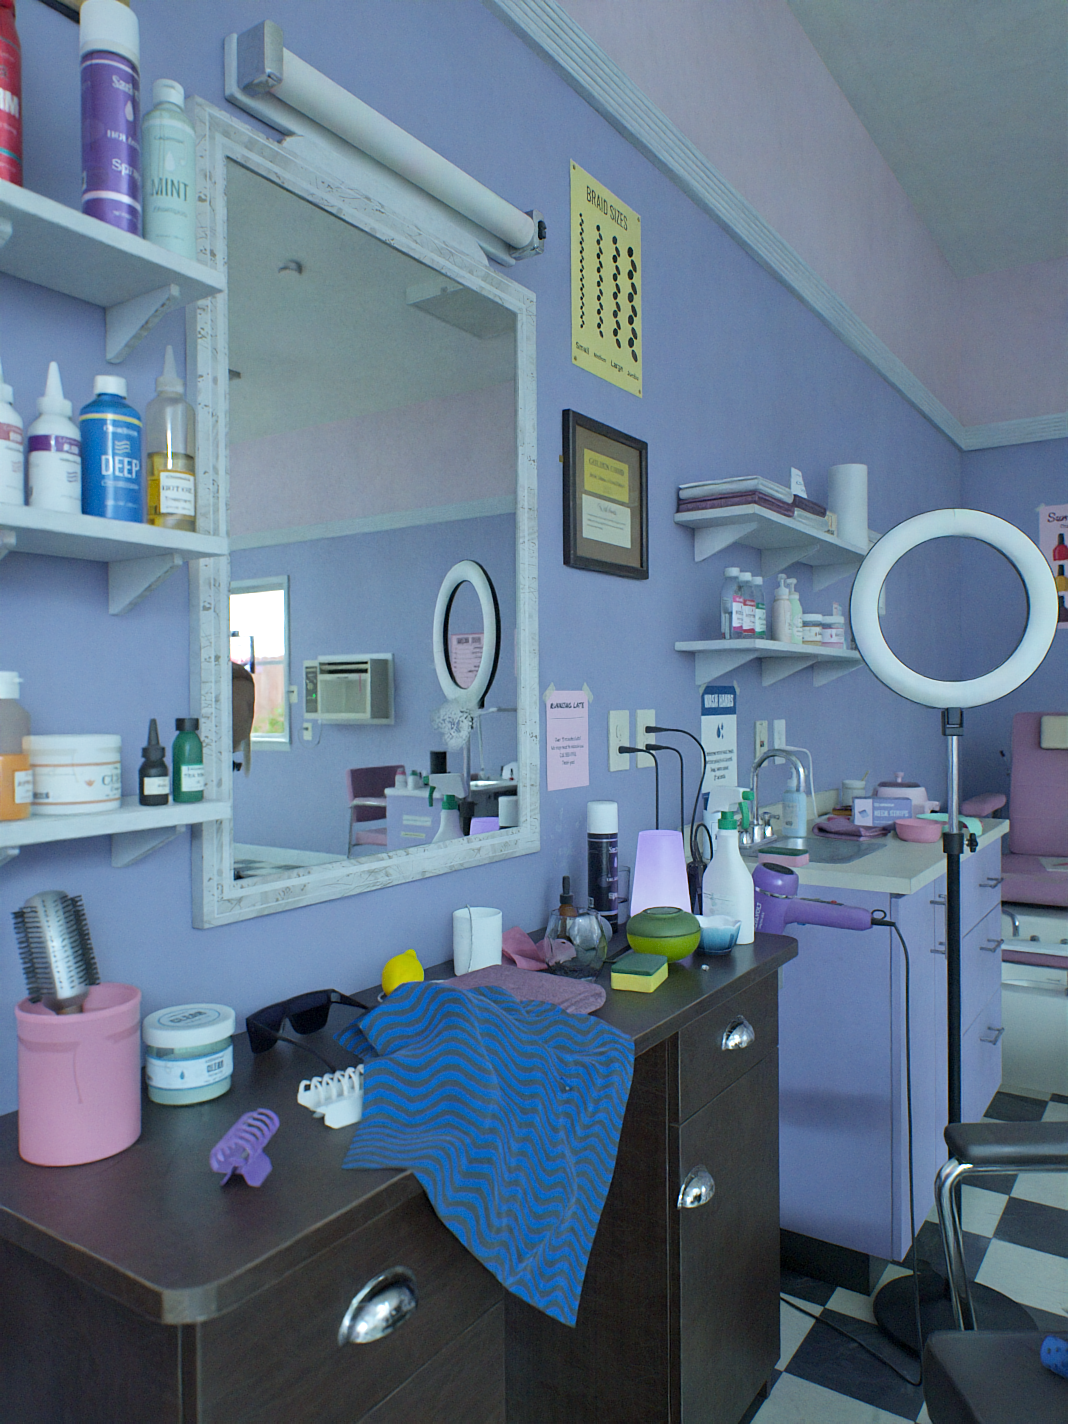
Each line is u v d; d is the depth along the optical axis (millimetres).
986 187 4056
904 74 3315
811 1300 2079
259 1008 1333
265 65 1242
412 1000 1098
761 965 1622
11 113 921
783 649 2382
